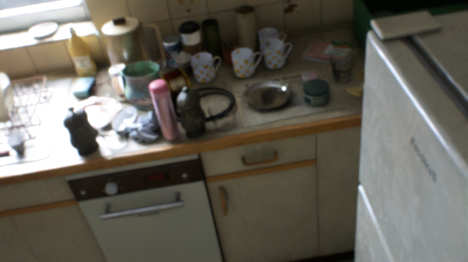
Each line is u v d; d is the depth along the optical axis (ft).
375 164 3.007
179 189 5.467
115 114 5.492
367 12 5.491
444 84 2.316
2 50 6.244
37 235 5.774
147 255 6.143
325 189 5.839
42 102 6.005
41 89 5.758
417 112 2.191
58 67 6.479
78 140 4.911
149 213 5.659
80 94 5.930
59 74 6.496
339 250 6.650
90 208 5.497
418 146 2.246
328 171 5.650
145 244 6.003
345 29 6.501
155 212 5.657
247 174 5.522
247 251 6.431
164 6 6.109
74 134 4.877
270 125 5.088
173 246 6.089
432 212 2.209
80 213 5.622
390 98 2.525
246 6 6.006
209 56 5.898
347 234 6.445
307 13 6.394
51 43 6.250
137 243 5.974
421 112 2.154
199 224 5.882
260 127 5.083
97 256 6.145
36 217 5.581
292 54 6.162
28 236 5.767
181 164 5.217
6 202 5.380
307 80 5.520
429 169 2.157
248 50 5.874
